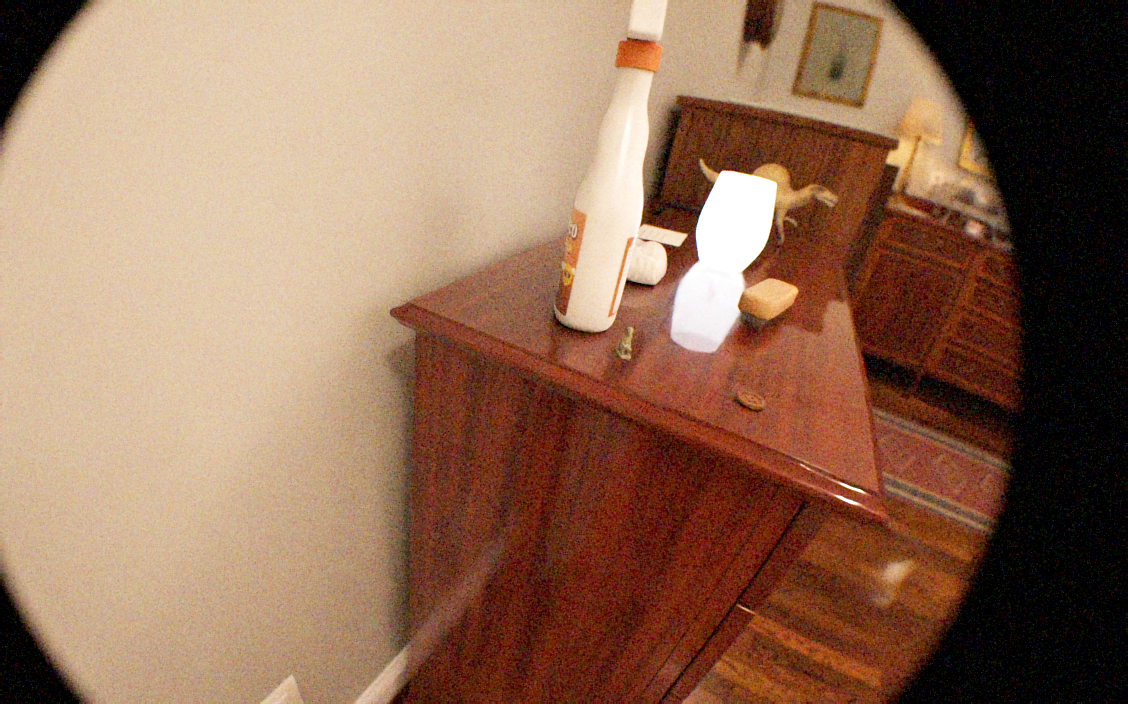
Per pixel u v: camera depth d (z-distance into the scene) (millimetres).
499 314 419
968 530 1432
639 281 521
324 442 483
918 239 1990
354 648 712
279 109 313
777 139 944
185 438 343
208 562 402
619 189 346
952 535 1419
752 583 347
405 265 490
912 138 2173
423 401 482
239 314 348
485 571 537
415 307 419
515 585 515
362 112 373
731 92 1684
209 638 432
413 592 660
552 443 405
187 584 388
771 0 1385
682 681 431
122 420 296
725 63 1435
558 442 400
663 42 889
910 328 2141
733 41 1435
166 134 257
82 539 293
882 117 2223
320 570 558
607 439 371
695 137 1036
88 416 275
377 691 829
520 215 658
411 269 501
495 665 615
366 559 644
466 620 607
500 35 477
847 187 903
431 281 538
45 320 236
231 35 264
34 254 220
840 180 905
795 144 929
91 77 210
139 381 298
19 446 241
